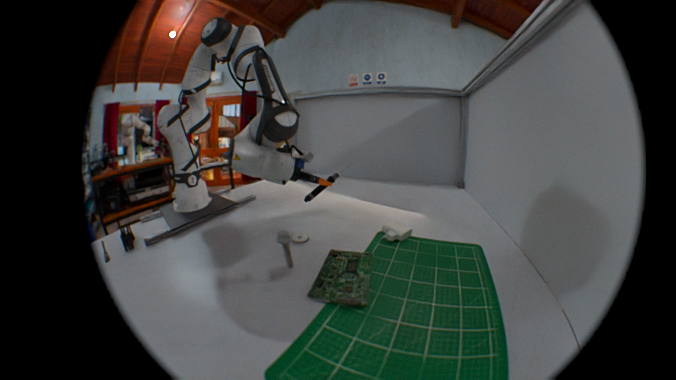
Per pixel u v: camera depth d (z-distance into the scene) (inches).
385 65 100.04
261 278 9.84
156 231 9.35
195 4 31.69
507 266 10.21
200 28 55.15
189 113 14.15
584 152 4.79
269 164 15.14
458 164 37.47
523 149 13.85
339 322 7.26
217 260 10.13
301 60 116.34
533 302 5.37
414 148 40.41
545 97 8.89
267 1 75.25
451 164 38.50
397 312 8.03
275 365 3.60
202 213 15.66
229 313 5.81
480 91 25.61
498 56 14.77
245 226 16.85
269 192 29.97
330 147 46.40
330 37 106.22
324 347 5.43
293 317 7.17
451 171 38.77
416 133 39.65
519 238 12.66
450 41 83.71
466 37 79.28
